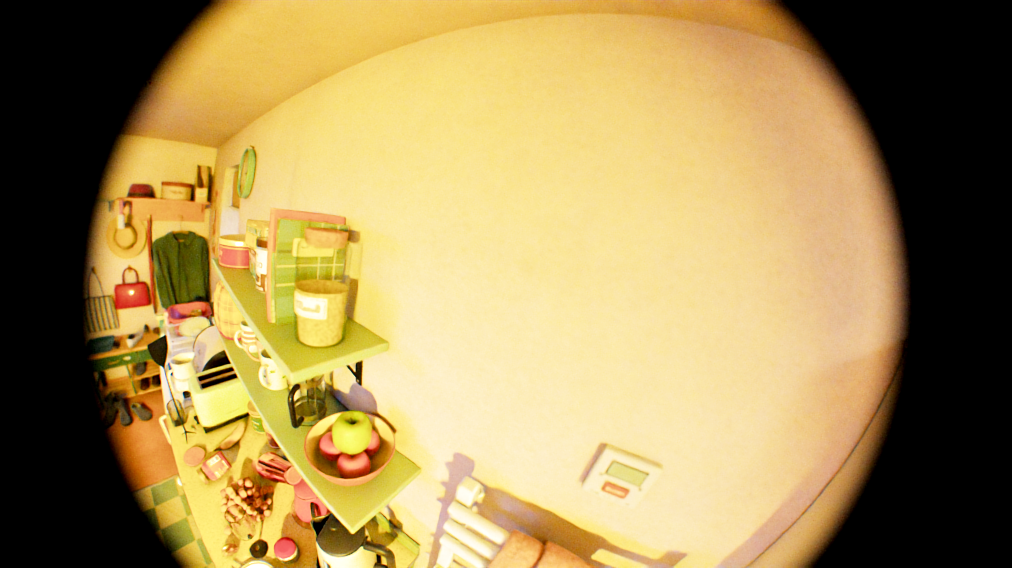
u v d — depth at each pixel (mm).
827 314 173
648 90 235
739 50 170
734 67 180
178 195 1153
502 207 339
